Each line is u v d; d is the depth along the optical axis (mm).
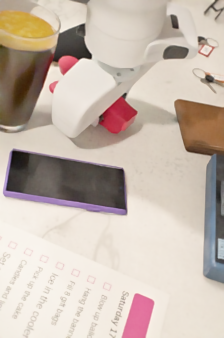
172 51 536
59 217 547
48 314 459
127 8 457
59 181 573
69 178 580
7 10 563
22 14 567
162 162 663
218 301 526
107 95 561
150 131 705
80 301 478
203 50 922
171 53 539
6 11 562
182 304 510
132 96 755
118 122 661
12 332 438
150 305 497
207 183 634
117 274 513
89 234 542
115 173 608
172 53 539
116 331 466
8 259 489
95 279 501
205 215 596
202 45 943
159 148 683
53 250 512
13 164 572
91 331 459
